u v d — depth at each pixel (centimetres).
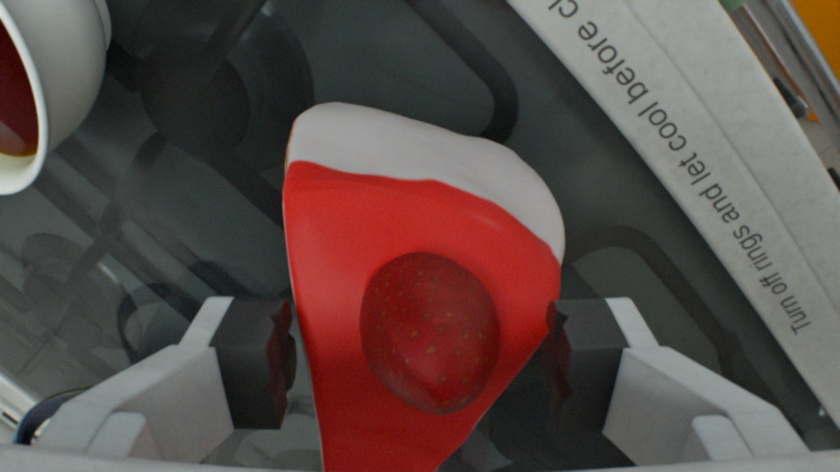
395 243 10.3
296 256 10.0
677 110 15.3
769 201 16.2
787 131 14.7
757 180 15.9
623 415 8.4
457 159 12.9
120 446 6.2
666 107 15.4
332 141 12.4
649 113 15.6
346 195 10.4
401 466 10.5
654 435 7.8
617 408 8.5
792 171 15.4
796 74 29.5
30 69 13.5
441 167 12.0
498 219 10.9
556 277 11.1
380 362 7.8
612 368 8.4
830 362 18.9
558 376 9.2
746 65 14.1
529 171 14.1
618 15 14.3
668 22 14.1
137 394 7.1
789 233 16.6
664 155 16.2
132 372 7.6
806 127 96.6
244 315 9.1
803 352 19.0
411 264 8.8
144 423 6.6
